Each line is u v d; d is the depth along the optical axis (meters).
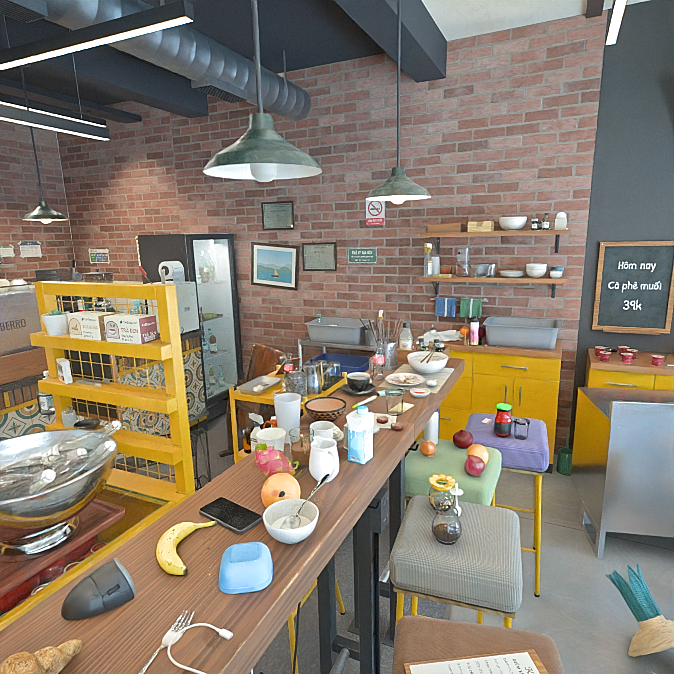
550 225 3.343
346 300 4.120
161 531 1.048
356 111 3.750
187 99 4.063
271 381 2.731
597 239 3.238
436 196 3.626
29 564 1.149
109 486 1.539
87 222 5.235
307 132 3.956
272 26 3.082
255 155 0.929
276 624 0.845
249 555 0.891
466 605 1.386
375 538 1.571
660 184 3.035
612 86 3.036
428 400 1.825
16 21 2.809
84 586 0.827
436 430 2.106
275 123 4.061
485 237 3.537
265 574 0.871
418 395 1.834
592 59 3.052
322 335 3.775
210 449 3.863
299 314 4.347
